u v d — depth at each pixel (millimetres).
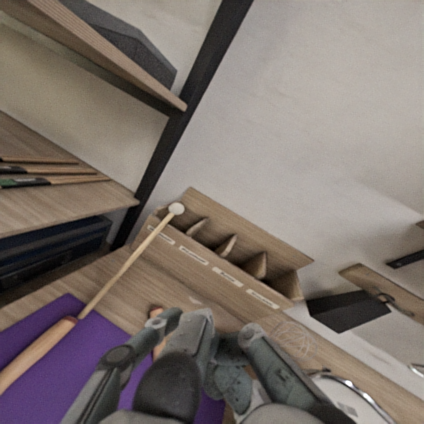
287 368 62
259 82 312
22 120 574
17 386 204
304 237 417
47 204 327
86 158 551
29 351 216
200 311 90
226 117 357
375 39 245
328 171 338
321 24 256
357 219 359
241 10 261
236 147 377
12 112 573
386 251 367
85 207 371
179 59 339
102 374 73
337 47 260
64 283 322
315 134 318
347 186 338
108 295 342
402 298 381
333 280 443
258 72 306
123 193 497
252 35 287
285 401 53
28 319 257
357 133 297
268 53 290
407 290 381
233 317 442
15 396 198
